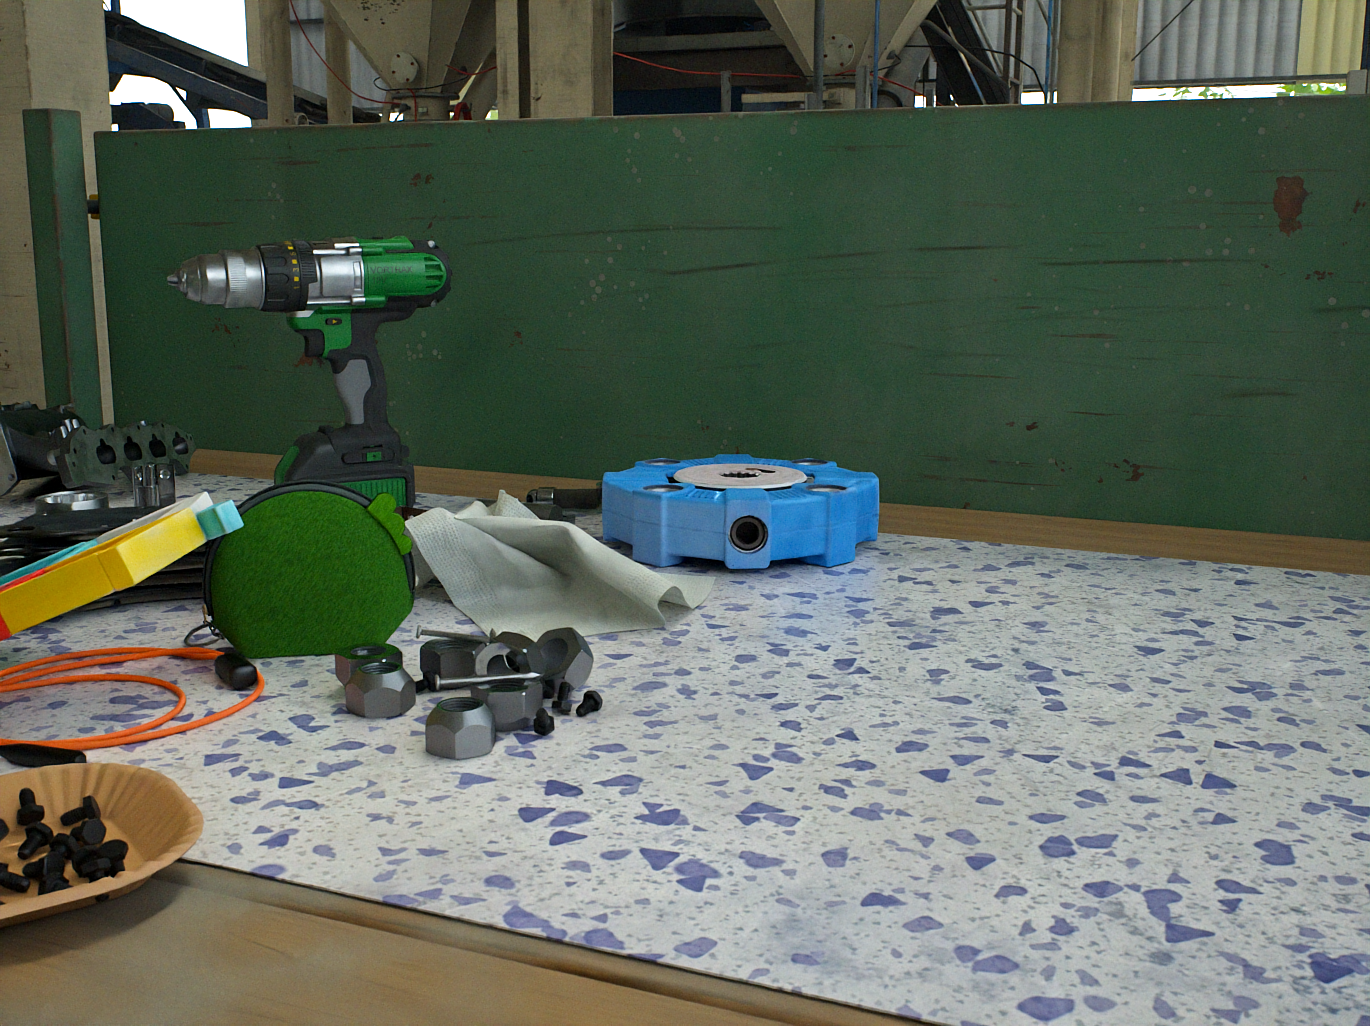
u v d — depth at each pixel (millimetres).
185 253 1565
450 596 932
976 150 1217
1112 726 712
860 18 9166
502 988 471
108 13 13889
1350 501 1150
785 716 725
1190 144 1150
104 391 3708
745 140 1295
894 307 1268
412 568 841
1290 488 1166
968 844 576
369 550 822
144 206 1576
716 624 892
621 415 1392
